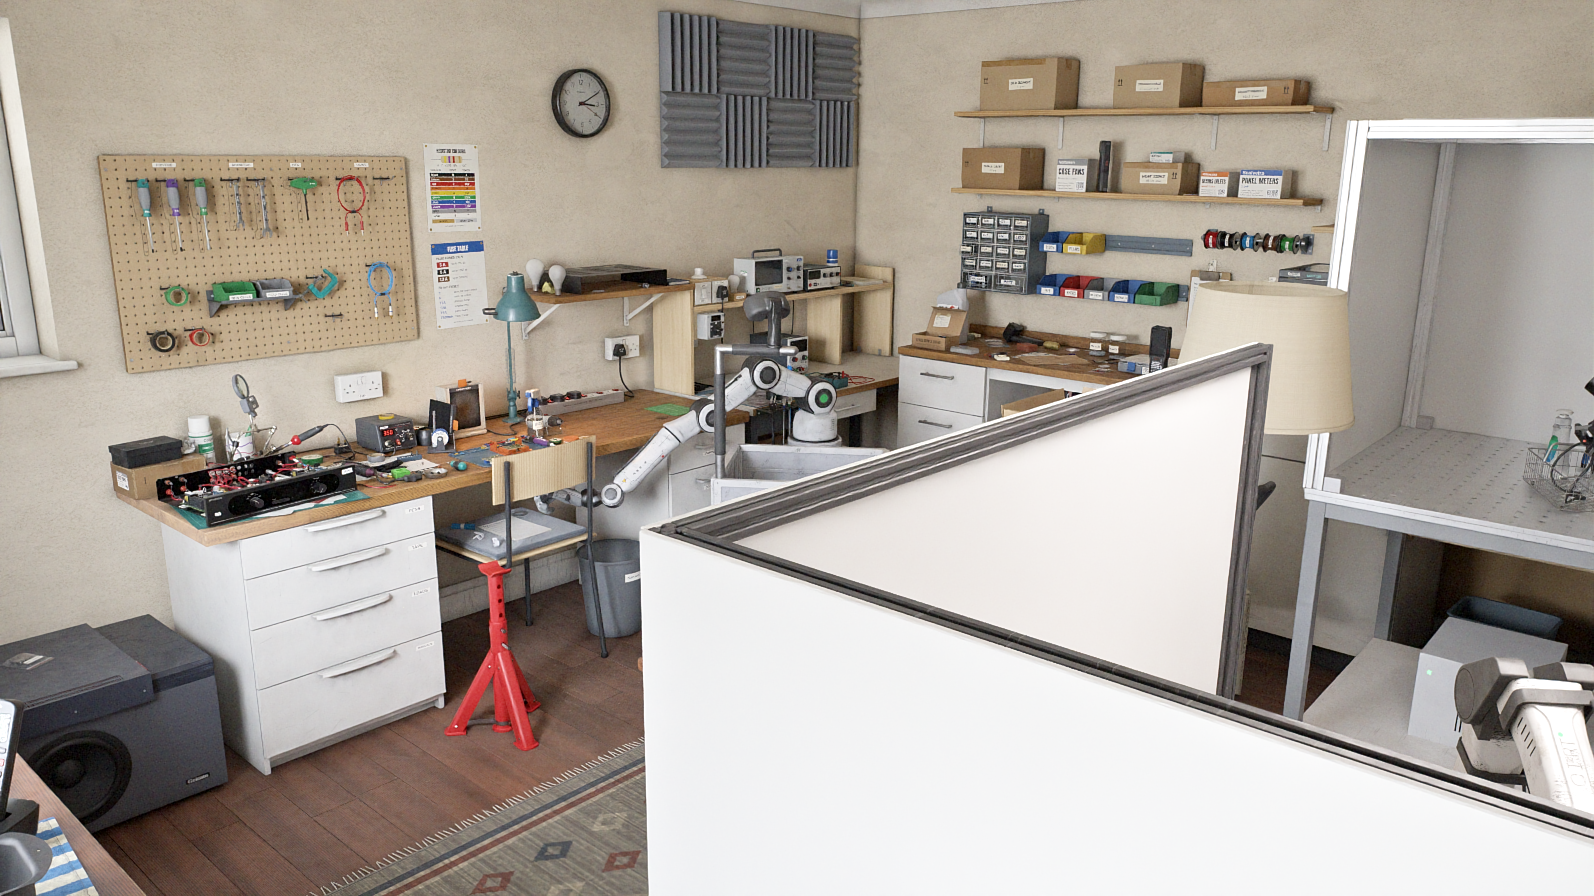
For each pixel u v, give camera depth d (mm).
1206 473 1458
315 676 3268
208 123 3392
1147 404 1289
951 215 5307
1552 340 3250
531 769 3273
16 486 3185
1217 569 1547
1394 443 3296
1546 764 1100
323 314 3727
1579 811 433
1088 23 4704
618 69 4458
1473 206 3315
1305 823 480
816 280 5148
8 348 3251
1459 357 3408
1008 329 5064
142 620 3305
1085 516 1220
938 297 5068
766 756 696
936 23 5179
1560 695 1136
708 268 4994
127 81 3217
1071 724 548
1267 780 488
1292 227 4315
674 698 746
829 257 5374
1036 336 5105
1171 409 1342
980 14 5024
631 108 4537
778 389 4118
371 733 3465
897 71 5364
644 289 4330
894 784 631
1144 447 1303
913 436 4984
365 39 3699
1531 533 2546
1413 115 3983
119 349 3318
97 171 3200
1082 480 1201
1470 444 3294
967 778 596
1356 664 3466
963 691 587
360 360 3873
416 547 3439
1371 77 4049
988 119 5090
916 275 5498
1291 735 487
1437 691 2982
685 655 730
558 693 3731
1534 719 1130
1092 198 4829
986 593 1090
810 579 659
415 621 3481
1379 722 3111
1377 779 457
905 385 4963
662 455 3967
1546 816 429
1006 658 566
